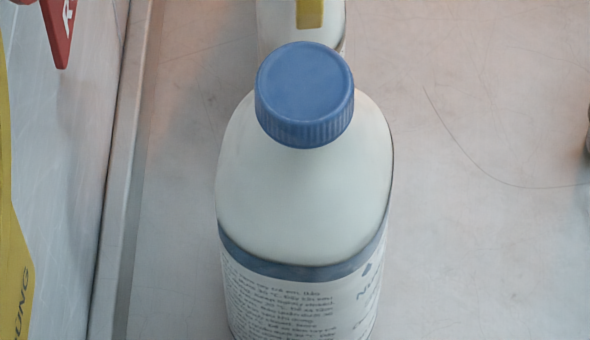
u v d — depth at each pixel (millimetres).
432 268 881
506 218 895
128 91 877
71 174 746
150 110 918
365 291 775
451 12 960
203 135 921
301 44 682
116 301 821
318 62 678
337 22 832
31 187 652
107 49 836
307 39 827
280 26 826
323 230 710
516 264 882
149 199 902
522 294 874
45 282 693
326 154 694
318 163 695
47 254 695
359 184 712
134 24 898
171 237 891
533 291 874
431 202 900
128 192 849
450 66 942
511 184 905
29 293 462
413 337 862
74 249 765
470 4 963
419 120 925
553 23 956
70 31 508
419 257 885
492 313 869
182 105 931
